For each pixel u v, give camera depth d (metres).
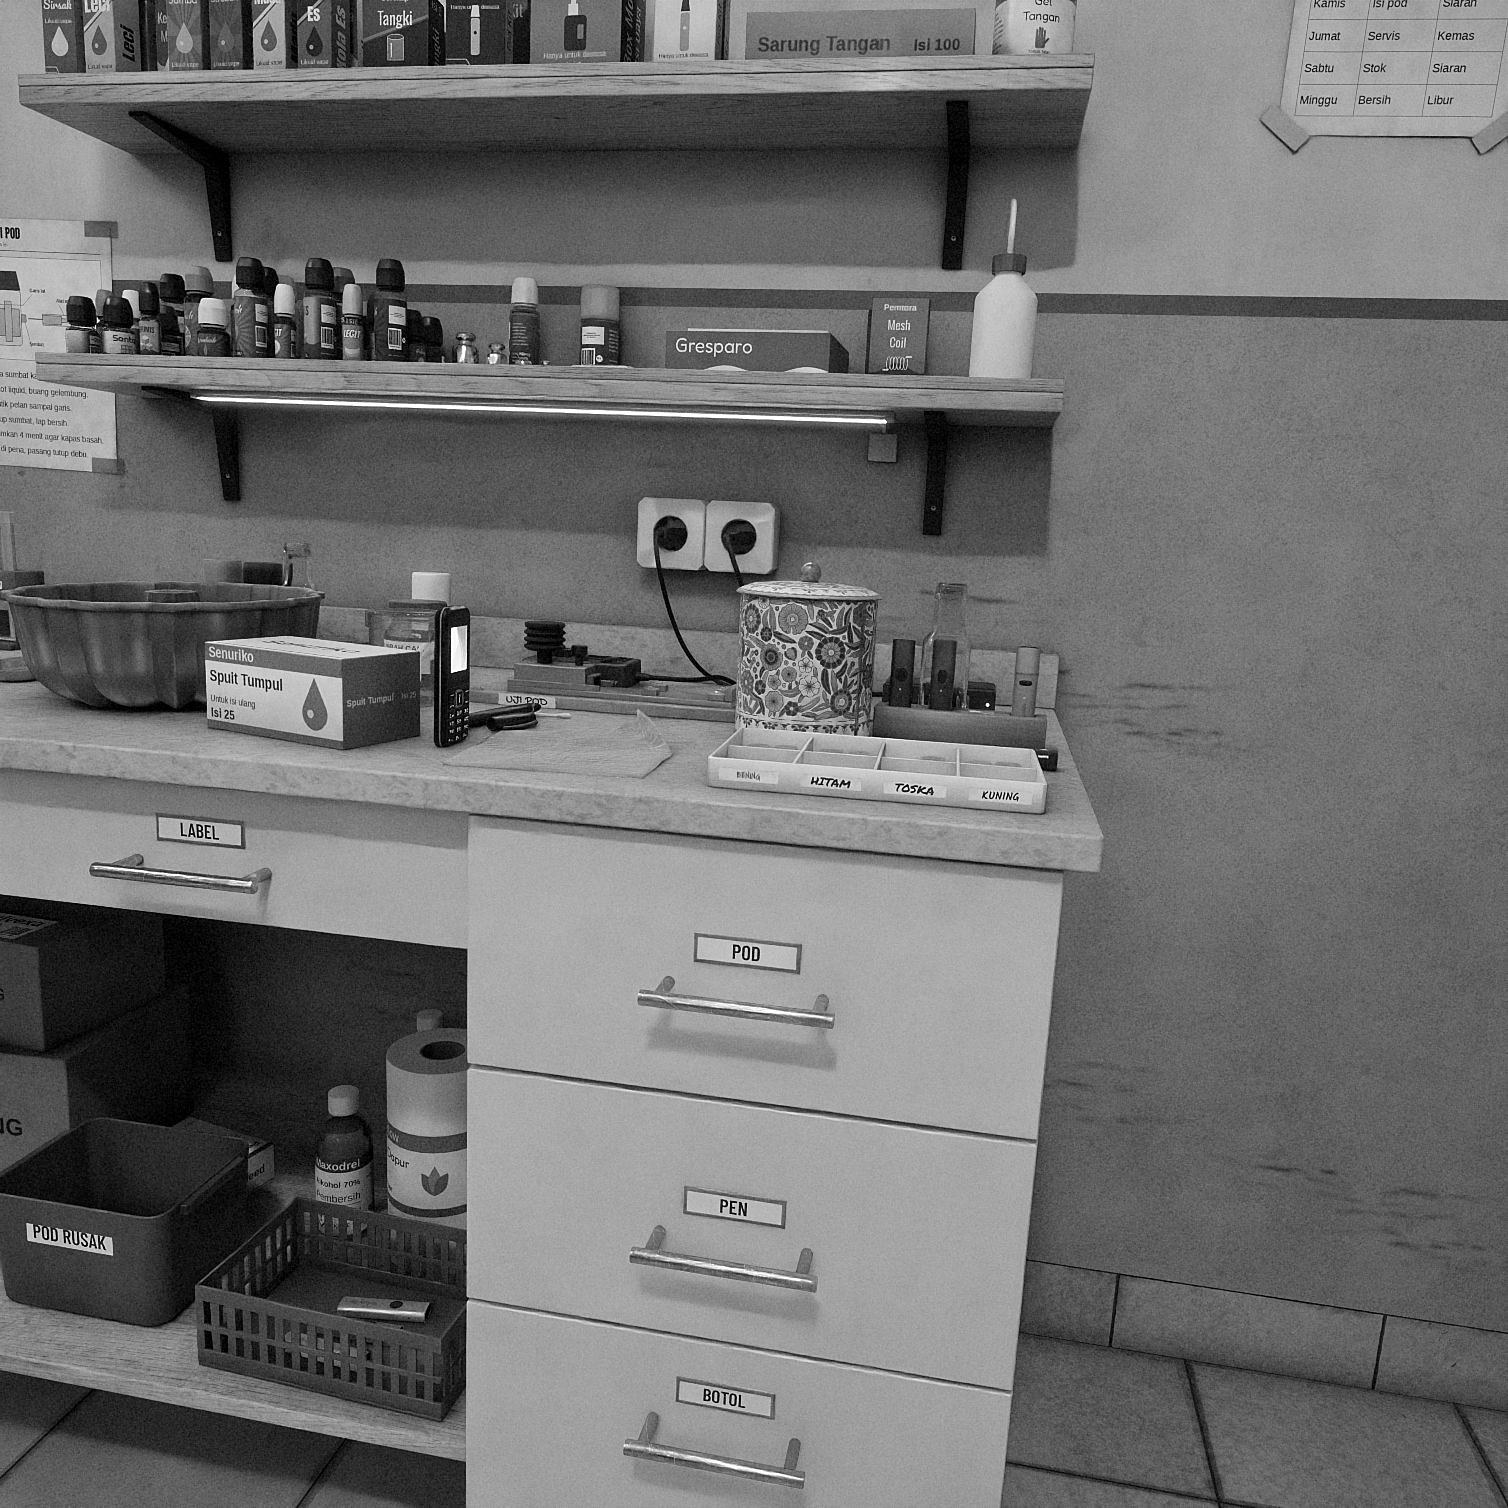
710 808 0.803
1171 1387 1.390
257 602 1.022
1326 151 1.189
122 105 1.244
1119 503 1.283
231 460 1.454
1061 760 1.015
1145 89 1.209
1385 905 1.305
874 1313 0.860
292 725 0.928
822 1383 0.878
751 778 0.837
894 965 0.811
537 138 1.285
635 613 1.405
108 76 1.233
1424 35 1.154
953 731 1.043
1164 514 1.277
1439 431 1.214
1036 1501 1.216
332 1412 1.021
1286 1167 1.376
